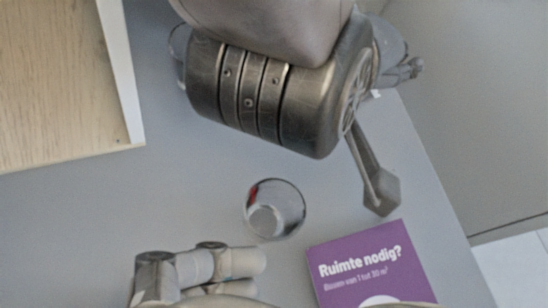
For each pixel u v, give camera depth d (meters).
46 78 0.371
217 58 0.167
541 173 0.545
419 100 0.739
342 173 0.412
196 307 0.084
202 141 0.391
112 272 0.330
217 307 0.082
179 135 0.388
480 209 0.659
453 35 0.634
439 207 0.423
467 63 0.620
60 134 0.355
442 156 0.715
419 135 0.760
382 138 0.440
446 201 0.428
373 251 0.374
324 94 0.155
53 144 0.350
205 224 0.362
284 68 0.159
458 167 0.685
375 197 0.231
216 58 0.167
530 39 0.519
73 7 0.406
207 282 0.151
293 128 0.166
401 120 0.455
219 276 0.144
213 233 0.360
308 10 0.118
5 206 0.331
